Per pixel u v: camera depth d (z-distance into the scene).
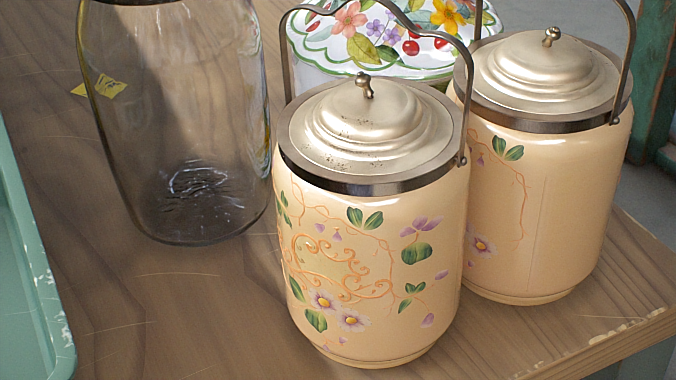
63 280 0.632
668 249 0.632
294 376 0.550
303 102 0.510
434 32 0.425
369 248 0.466
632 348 0.593
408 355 0.537
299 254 0.498
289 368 0.556
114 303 0.611
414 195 0.454
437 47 0.601
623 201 1.988
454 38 0.421
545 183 0.506
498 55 0.518
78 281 0.631
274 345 0.572
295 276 0.519
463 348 0.563
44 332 0.578
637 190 2.019
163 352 0.571
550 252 0.545
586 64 0.503
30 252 0.453
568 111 0.489
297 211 0.474
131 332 0.587
